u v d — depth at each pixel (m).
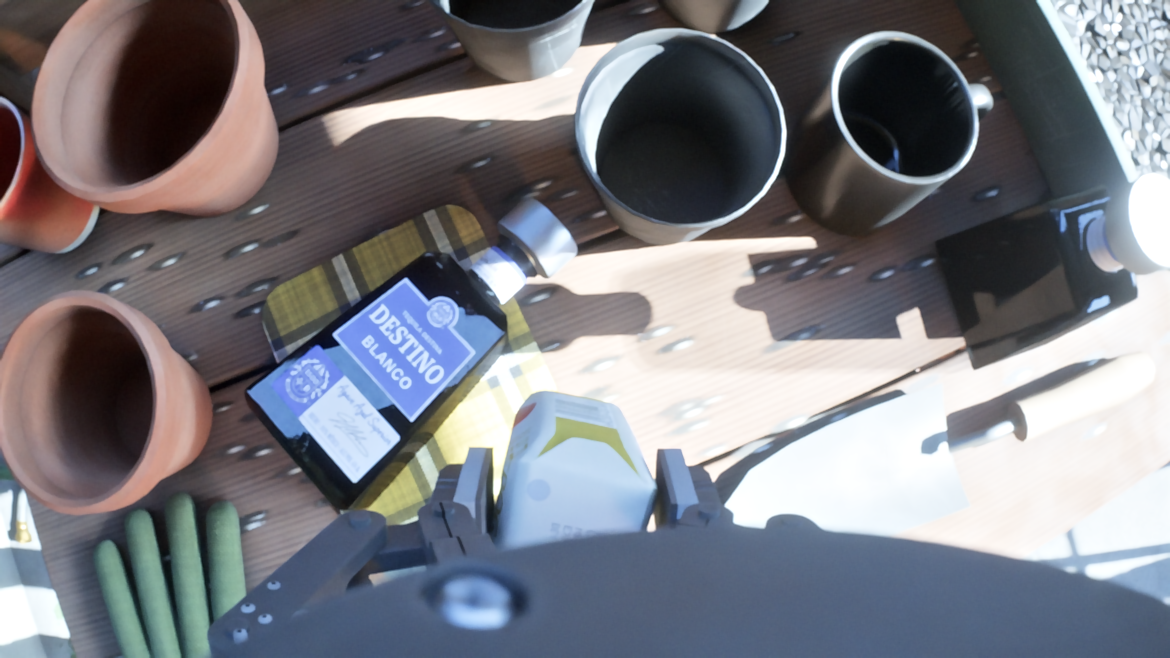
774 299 0.459
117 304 0.379
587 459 0.209
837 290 0.457
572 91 0.485
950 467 0.435
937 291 0.453
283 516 0.460
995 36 0.443
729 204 0.437
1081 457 0.431
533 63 0.454
